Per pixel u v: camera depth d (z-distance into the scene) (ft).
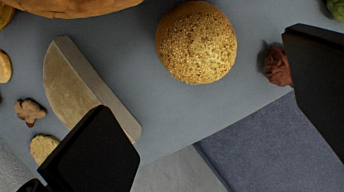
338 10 0.414
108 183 0.205
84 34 0.663
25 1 0.294
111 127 0.252
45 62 0.635
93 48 0.680
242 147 4.094
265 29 0.564
